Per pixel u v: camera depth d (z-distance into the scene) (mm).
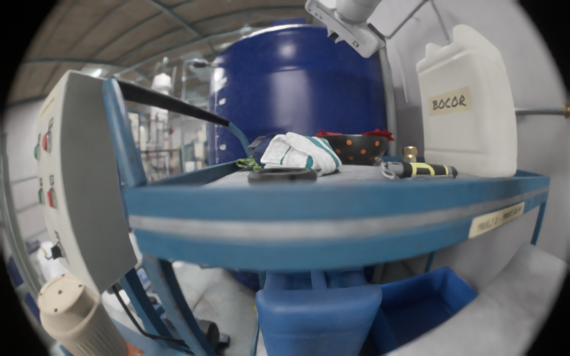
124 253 195
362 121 794
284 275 412
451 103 324
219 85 909
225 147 934
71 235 103
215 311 827
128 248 207
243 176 357
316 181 276
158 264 134
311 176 257
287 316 261
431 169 244
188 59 6257
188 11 3082
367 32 274
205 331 507
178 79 7617
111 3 1146
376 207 117
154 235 126
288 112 767
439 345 61
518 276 64
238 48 783
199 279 1105
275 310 264
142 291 277
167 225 124
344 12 240
